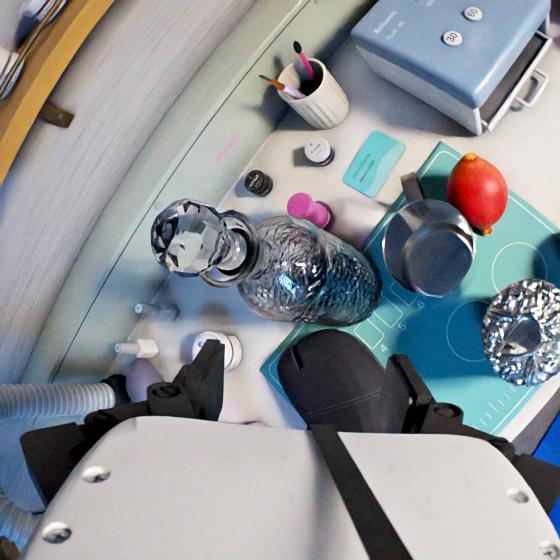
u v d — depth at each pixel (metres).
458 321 0.431
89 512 0.054
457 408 0.117
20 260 0.528
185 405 0.112
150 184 0.533
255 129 0.573
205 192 0.593
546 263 0.384
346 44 0.556
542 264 0.387
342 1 0.494
